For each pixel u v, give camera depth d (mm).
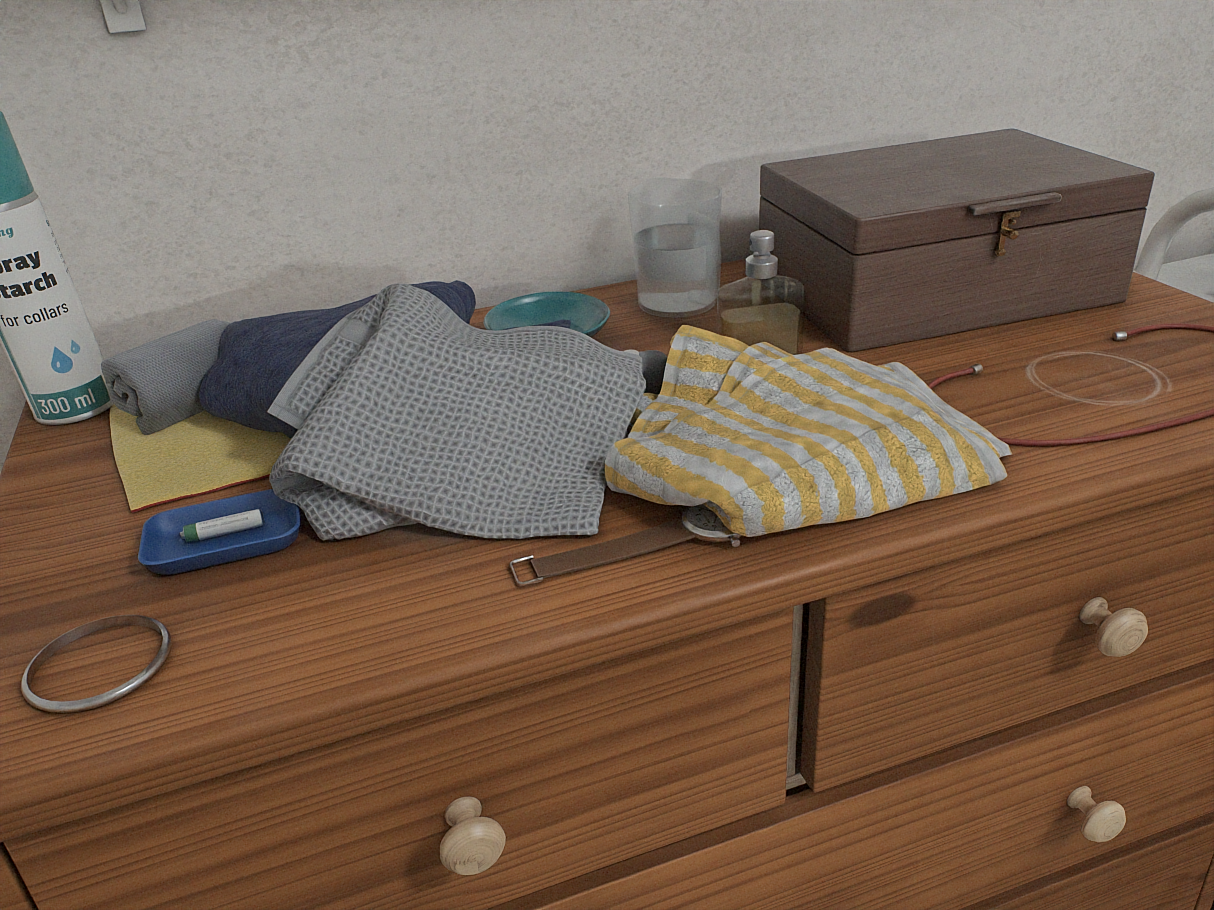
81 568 555
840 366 625
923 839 699
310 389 594
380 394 565
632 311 831
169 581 539
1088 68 989
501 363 592
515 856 563
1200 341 716
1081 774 729
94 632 505
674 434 573
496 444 570
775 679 570
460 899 564
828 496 522
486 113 810
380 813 513
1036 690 662
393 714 463
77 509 609
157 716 450
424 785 515
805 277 780
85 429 702
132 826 464
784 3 853
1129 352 707
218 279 799
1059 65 976
